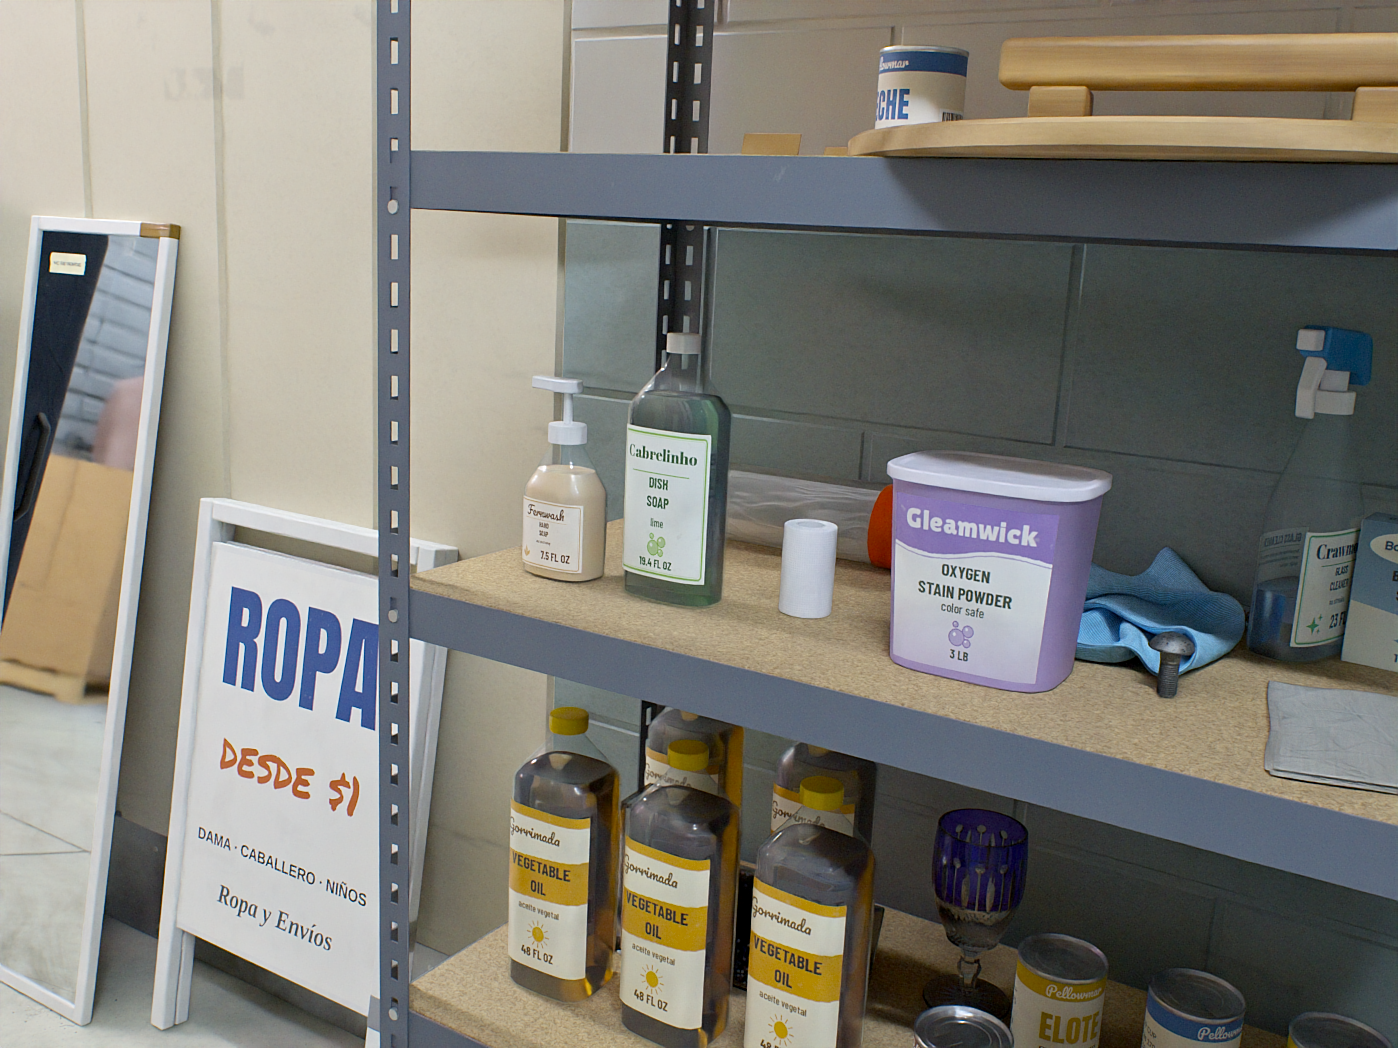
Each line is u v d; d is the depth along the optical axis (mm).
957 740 876
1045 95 931
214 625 1909
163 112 1894
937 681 946
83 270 2006
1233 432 1198
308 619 1810
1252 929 1257
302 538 1806
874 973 1304
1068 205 784
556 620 1048
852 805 1243
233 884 1892
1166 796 808
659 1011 1156
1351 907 1207
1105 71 914
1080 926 1348
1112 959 1336
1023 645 920
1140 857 1304
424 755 1727
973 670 940
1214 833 796
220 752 1904
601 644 1021
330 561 1854
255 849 1868
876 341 1369
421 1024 1198
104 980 2098
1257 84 881
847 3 1329
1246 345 1181
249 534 1936
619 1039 1176
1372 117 853
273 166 1794
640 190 940
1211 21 1156
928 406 1349
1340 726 880
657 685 999
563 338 1590
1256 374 1180
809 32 1355
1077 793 837
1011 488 896
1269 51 872
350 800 1772
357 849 1766
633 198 944
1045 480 924
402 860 1175
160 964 1966
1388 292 1116
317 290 1786
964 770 876
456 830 1804
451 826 1808
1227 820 791
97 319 1987
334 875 1788
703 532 1079
